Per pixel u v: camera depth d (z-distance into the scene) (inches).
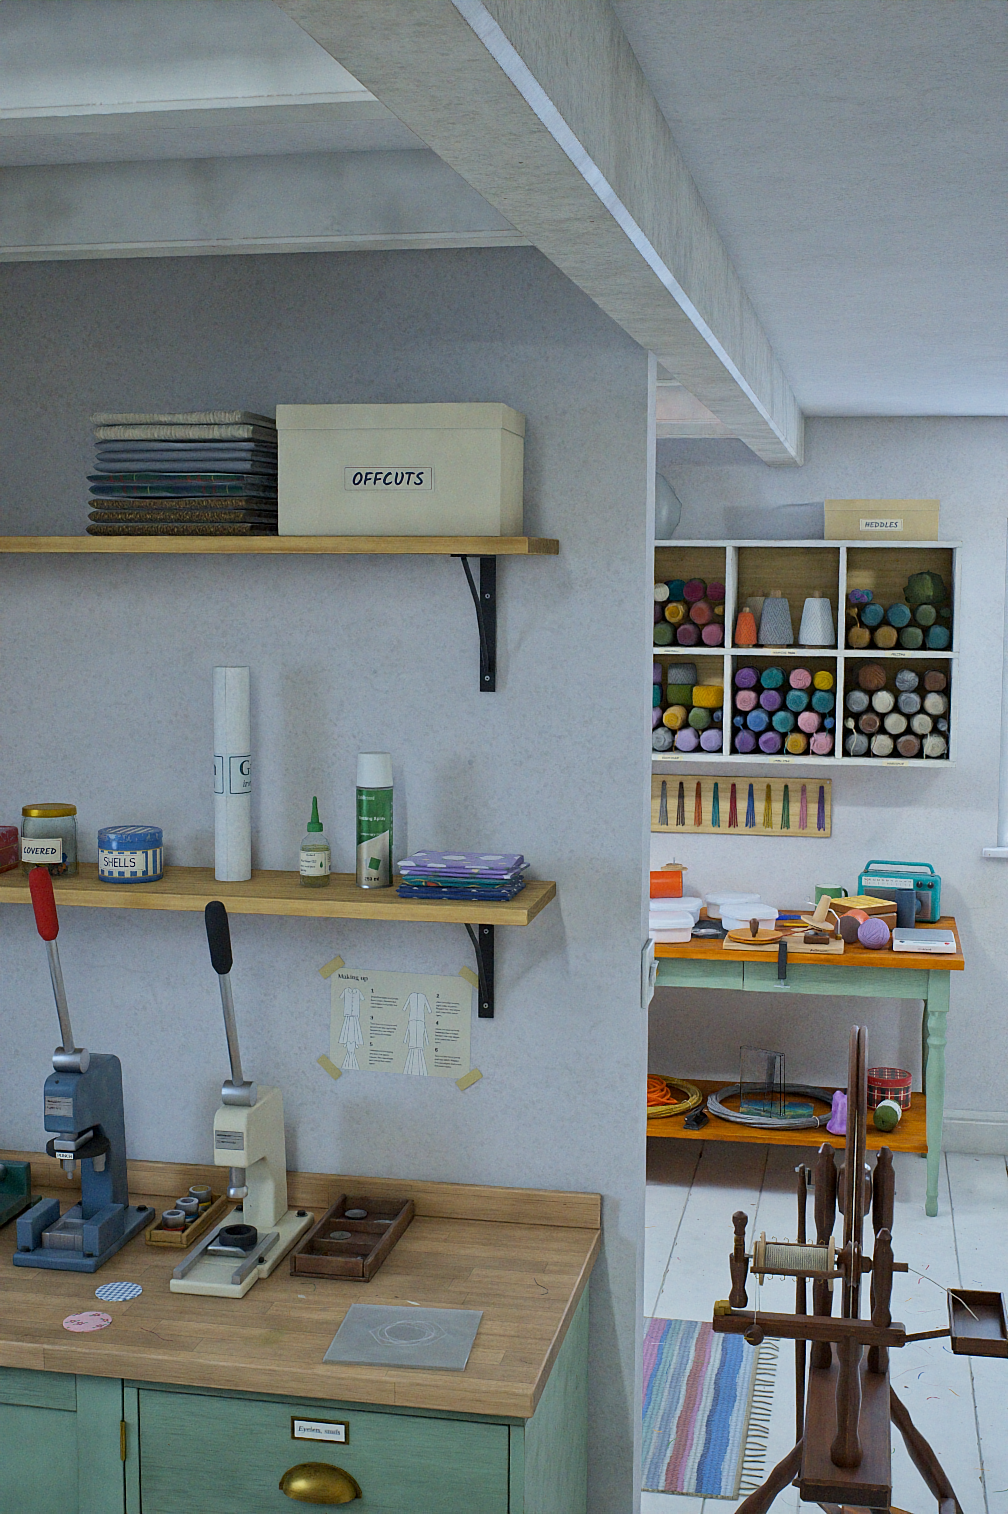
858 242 100.74
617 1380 106.12
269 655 106.03
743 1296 115.32
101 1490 89.98
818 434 221.70
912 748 213.43
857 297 121.60
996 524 218.67
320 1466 87.57
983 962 223.84
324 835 106.41
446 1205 106.08
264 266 103.90
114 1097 103.07
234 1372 86.68
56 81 56.82
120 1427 89.22
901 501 211.54
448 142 51.07
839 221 94.59
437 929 105.63
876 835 224.90
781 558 223.64
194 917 108.46
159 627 107.16
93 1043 110.49
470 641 103.65
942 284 115.61
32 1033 111.21
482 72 43.70
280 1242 100.29
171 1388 88.70
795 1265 114.00
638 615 101.68
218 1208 106.06
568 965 104.34
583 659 102.51
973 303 123.90
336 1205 104.88
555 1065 105.04
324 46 41.52
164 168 80.76
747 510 224.20
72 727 108.81
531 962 104.74
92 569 107.63
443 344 102.35
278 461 95.14
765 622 215.85
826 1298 128.27
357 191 79.19
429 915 96.01
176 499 97.34
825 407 207.54
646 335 94.40
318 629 105.31
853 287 117.21
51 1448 90.64
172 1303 93.66
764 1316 115.36
